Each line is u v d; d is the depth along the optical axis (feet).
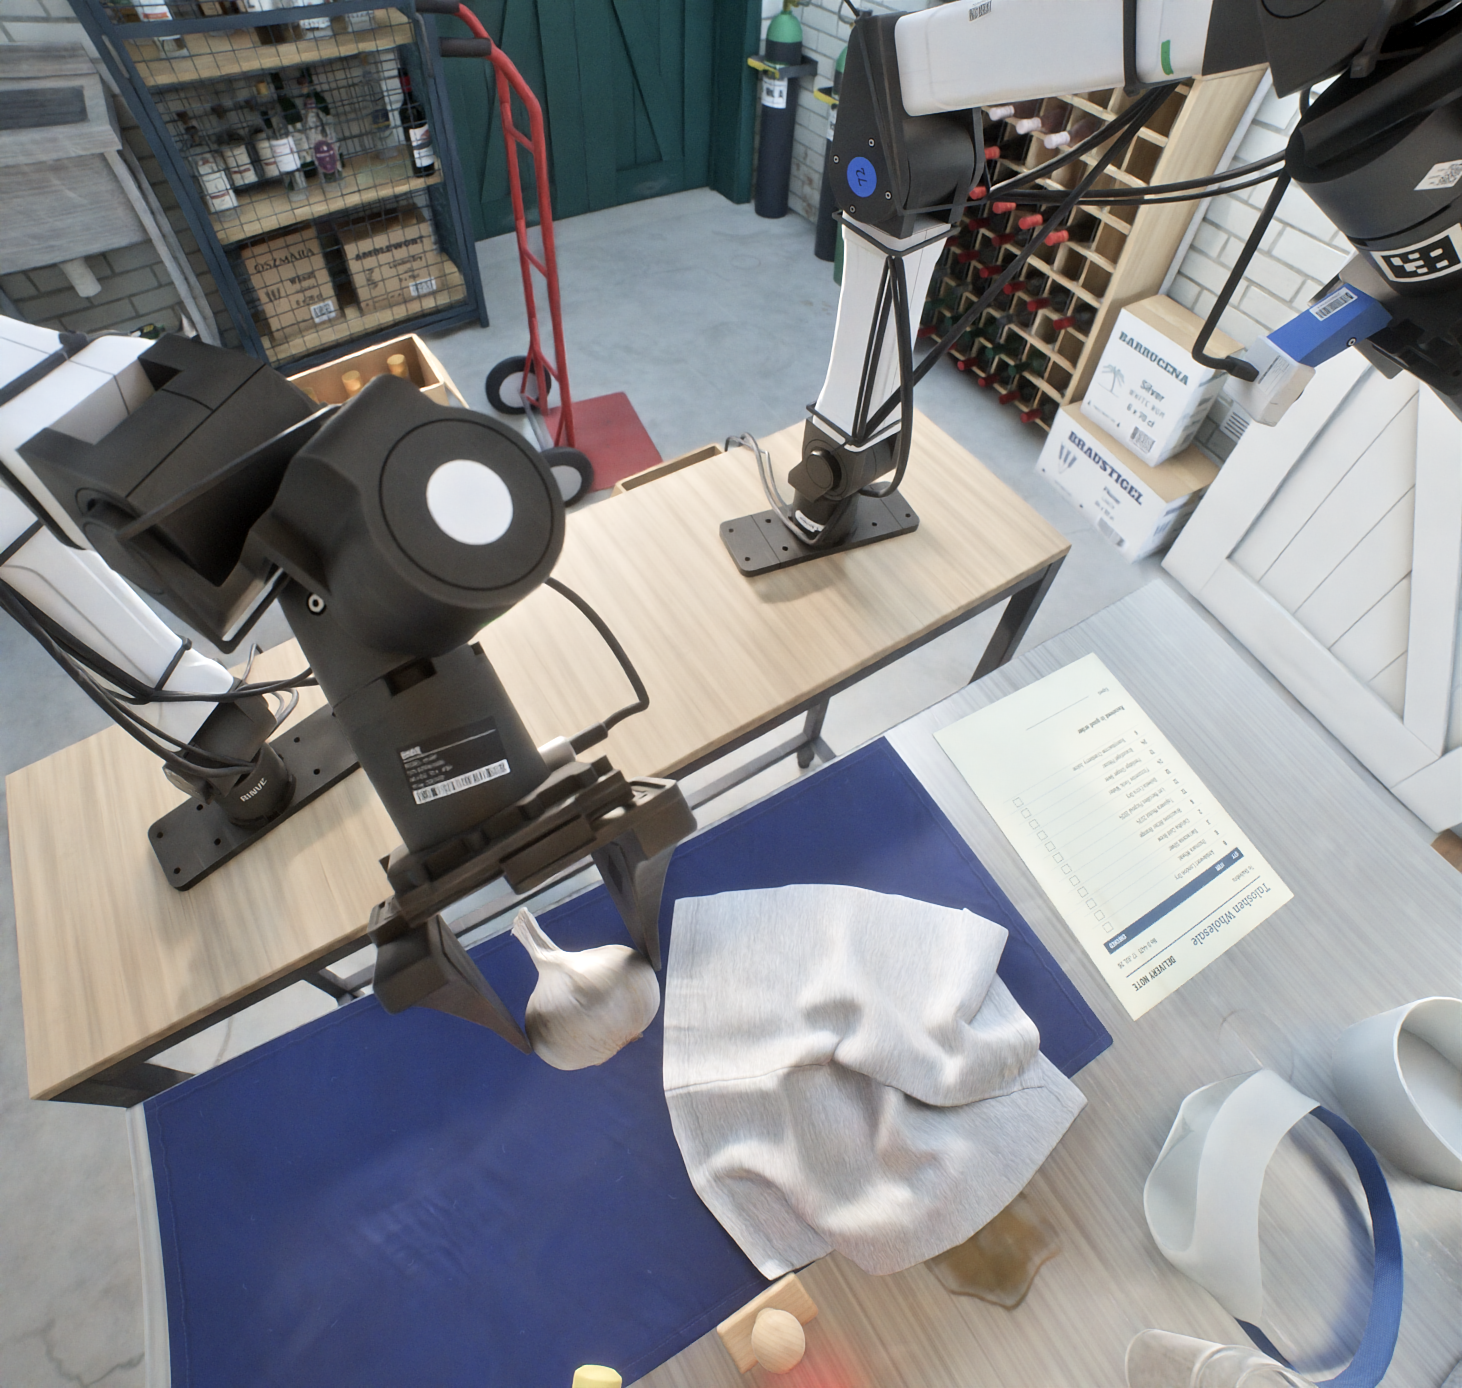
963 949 1.947
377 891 1.917
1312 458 5.177
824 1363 1.465
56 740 5.526
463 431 0.670
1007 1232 1.605
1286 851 2.146
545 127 9.189
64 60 6.030
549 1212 1.620
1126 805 2.227
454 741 0.819
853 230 1.683
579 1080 1.793
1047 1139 1.714
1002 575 2.563
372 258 7.775
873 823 2.192
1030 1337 1.491
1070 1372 1.459
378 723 0.808
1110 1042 1.847
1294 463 5.278
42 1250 3.749
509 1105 1.751
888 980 1.937
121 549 0.711
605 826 0.795
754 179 10.495
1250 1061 1.812
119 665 1.400
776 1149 1.658
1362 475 4.907
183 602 0.717
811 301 9.100
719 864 2.118
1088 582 6.670
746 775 5.080
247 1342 1.452
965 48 1.272
